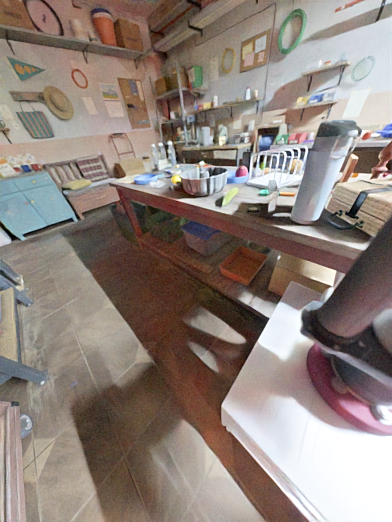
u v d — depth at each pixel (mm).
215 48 2264
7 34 1800
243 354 908
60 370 939
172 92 2690
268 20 1805
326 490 247
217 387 804
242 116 2475
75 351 1017
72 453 681
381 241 151
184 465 627
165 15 2287
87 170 2823
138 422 734
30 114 2202
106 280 1508
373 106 1629
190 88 2609
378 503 234
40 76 2168
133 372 893
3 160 2028
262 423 308
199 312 1144
